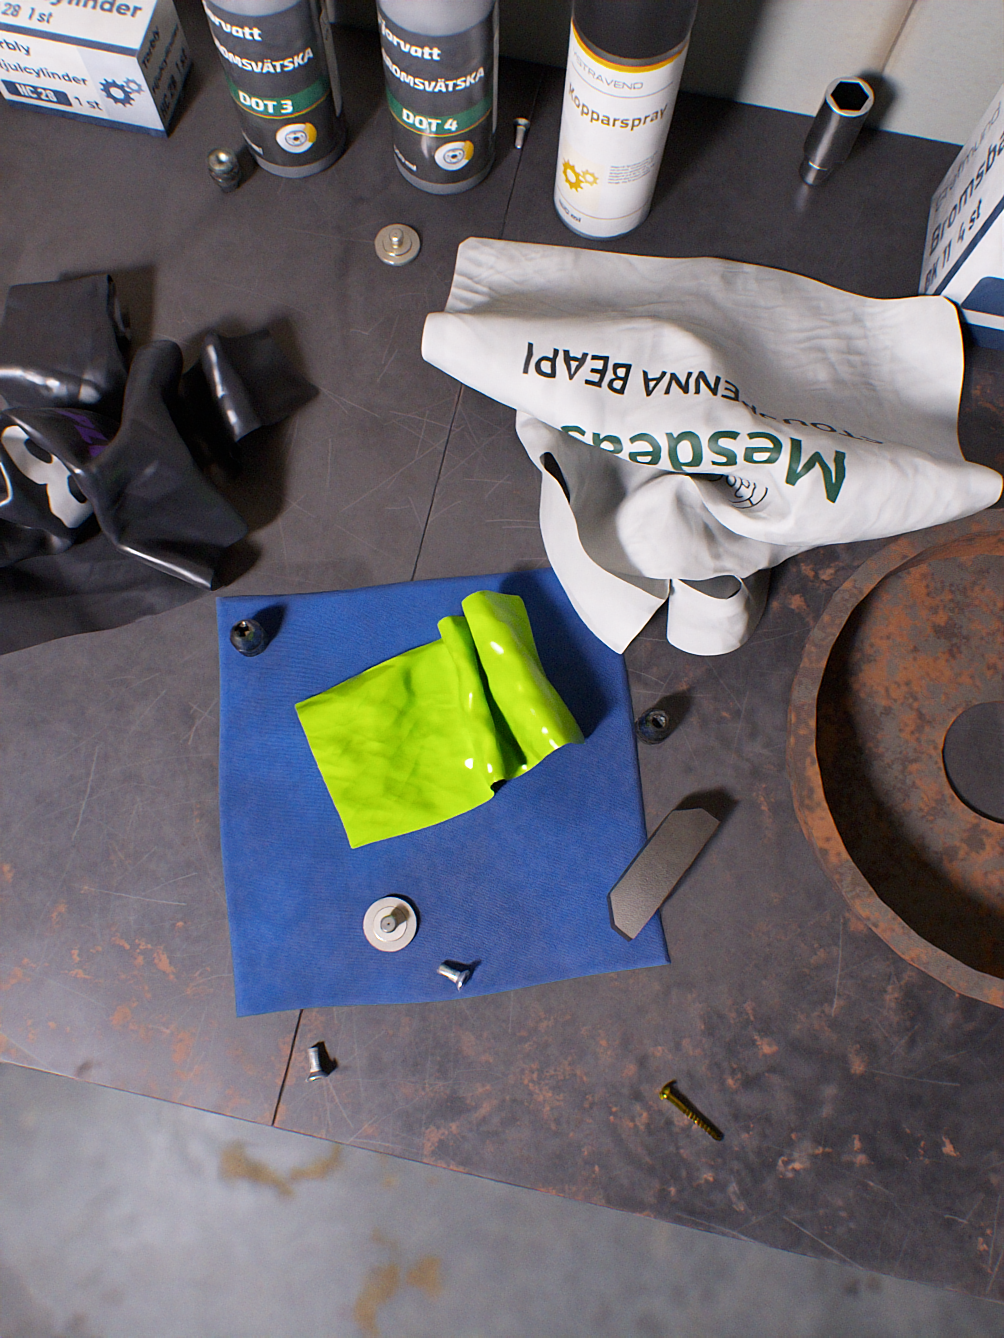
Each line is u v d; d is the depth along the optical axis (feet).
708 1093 1.818
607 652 2.005
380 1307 4.367
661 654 2.007
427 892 1.892
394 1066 1.822
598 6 1.688
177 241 2.213
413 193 2.249
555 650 2.004
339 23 2.363
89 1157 4.492
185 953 1.864
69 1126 4.521
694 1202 1.775
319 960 1.861
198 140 2.274
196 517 1.927
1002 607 2.020
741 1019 1.848
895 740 1.959
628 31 1.702
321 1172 4.489
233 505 2.071
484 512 2.073
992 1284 1.751
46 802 1.925
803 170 2.249
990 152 1.936
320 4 1.910
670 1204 1.774
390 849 1.910
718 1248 4.436
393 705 1.932
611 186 2.058
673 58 1.783
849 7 2.045
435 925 1.878
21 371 2.029
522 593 2.031
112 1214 4.440
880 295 2.202
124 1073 1.814
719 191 2.259
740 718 1.979
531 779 1.944
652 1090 1.818
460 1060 1.826
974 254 1.921
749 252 2.223
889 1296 4.400
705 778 1.951
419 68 1.909
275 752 1.950
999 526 1.896
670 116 1.957
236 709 1.969
